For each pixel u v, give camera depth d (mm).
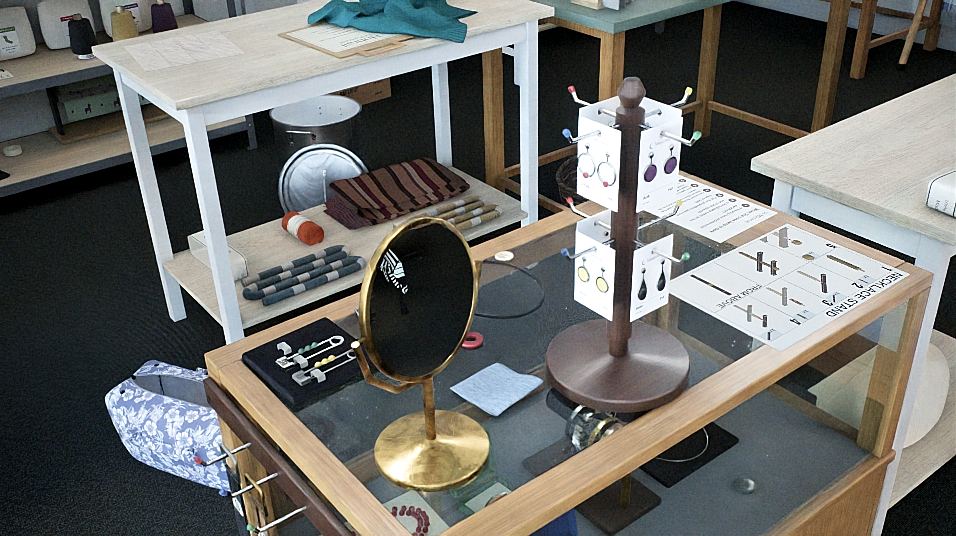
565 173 3692
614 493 1442
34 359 2913
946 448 2118
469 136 4366
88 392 2759
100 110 4125
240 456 1291
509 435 1588
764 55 5256
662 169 1018
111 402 2408
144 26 4135
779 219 1521
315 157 3456
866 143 1900
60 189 3996
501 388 1143
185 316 3088
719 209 1556
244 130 4517
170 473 2447
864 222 1747
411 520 1409
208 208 2442
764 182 3844
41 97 4162
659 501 1430
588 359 1174
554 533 1343
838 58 3617
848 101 4604
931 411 2138
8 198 3934
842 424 1589
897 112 2039
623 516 1400
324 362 1188
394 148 4270
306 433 1097
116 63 2516
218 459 1140
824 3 5744
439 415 1102
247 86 2341
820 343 1224
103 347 2959
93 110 4106
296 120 3704
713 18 3992
